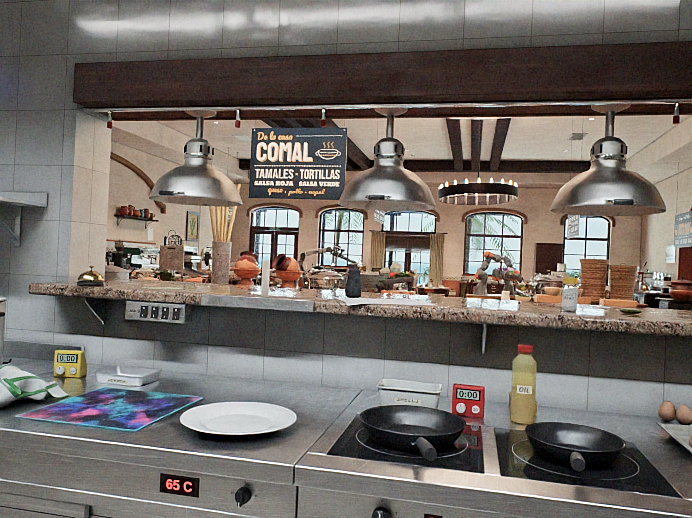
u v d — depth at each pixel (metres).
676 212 11.304
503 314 1.568
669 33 1.608
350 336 1.792
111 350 1.973
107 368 1.764
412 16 1.766
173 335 1.923
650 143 11.691
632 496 1.017
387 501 1.084
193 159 1.975
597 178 1.635
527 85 1.665
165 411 1.413
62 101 2.031
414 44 1.763
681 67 1.578
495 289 15.250
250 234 17.411
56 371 1.742
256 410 1.424
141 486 1.196
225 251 5.630
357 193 1.757
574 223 8.683
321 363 1.811
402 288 8.771
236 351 1.873
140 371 1.797
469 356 1.712
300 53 1.843
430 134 11.753
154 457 1.157
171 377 1.821
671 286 5.260
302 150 5.596
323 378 1.808
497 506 1.012
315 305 1.683
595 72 1.625
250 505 1.143
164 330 1.931
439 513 1.063
